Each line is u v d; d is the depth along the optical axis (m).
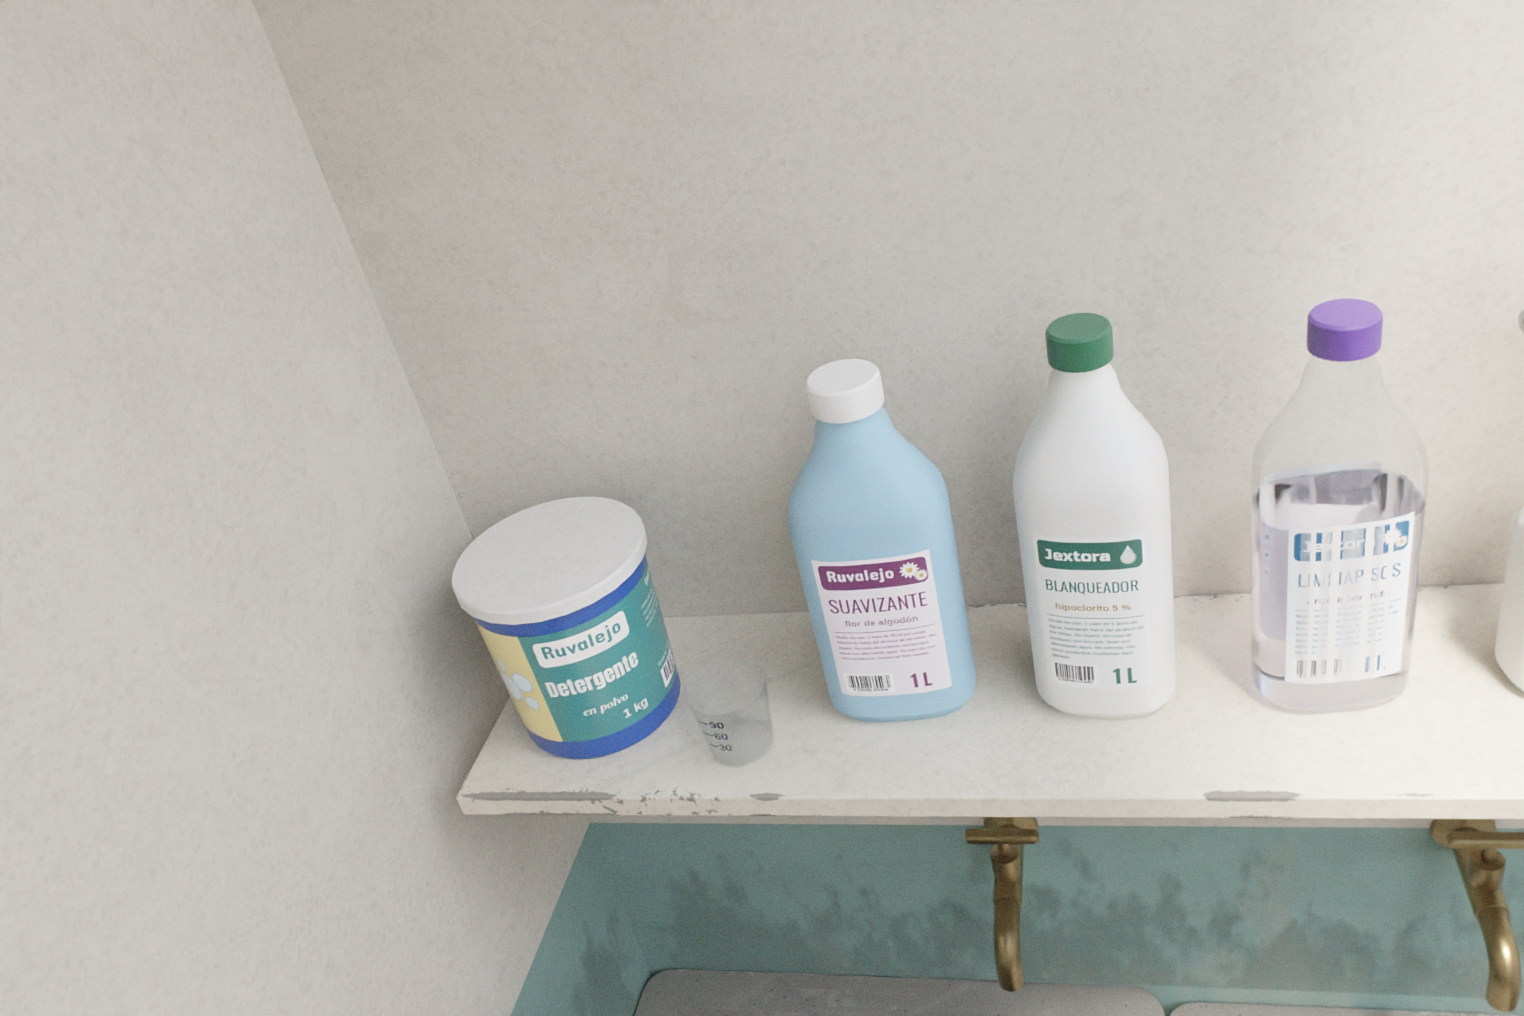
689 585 0.984
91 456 0.632
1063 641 0.778
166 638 0.673
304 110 0.812
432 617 0.933
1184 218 0.745
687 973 1.273
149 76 0.687
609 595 0.817
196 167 0.719
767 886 1.181
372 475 0.869
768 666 0.926
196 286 0.712
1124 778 0.764
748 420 0.885
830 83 0.738
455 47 0.768
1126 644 0.766
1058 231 0.764
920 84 0.729
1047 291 0.787
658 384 0.882
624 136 0.781
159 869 0.658
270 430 0.767
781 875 1.168
